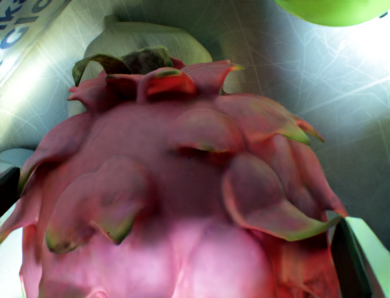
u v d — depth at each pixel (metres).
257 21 0.215
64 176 0.118
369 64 0.197
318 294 0.105
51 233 0.107
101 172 0.107
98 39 0.208
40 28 0.256
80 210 0.105
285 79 0.217
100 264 0.102
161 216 0.102
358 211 0.216
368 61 0.197
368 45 0.195
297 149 0.120
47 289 0.109
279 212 0.099
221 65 0.129
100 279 0.103
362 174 0.211
